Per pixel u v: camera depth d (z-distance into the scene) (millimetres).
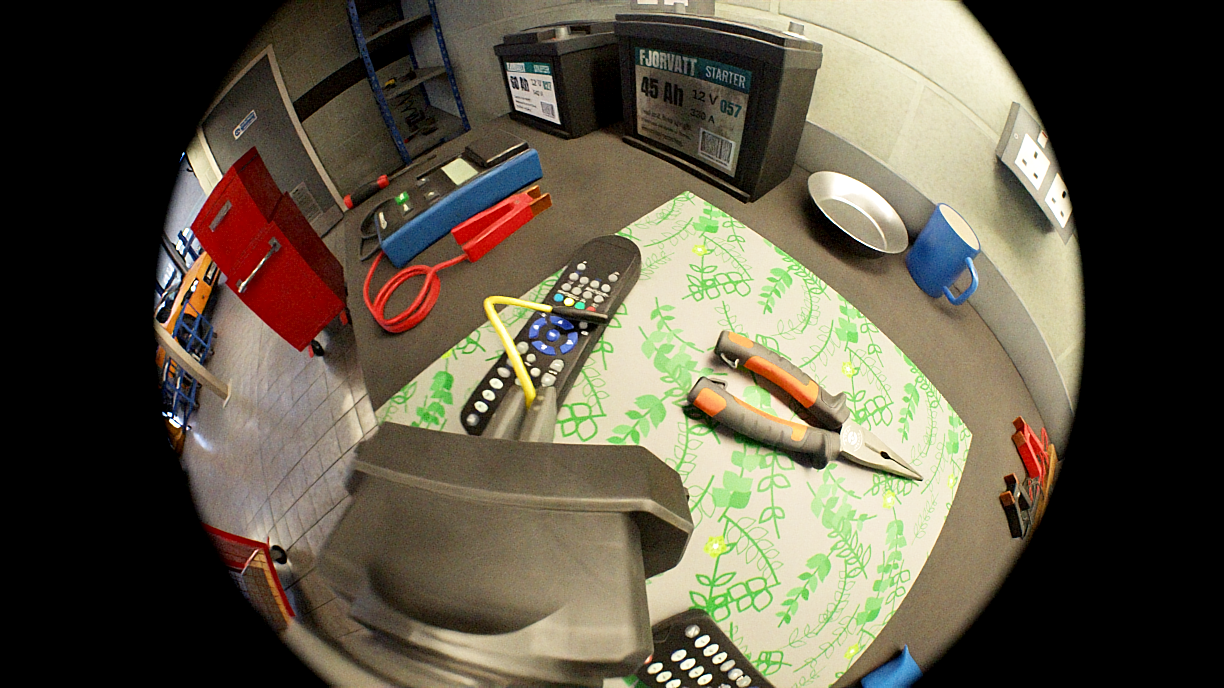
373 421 1109
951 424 175
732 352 218
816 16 209
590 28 319
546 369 219
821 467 171
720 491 186
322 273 1124
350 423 1097
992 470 128
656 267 293
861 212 327
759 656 110
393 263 310
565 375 215
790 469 188
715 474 193
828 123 322
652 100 347
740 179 333
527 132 492
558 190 374
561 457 84
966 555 91
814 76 240
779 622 124
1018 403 151
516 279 297
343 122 1553
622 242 282
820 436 178
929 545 120
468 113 1429
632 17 259
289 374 1246
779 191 359
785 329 249
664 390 229
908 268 279
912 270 271
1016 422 135
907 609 91
